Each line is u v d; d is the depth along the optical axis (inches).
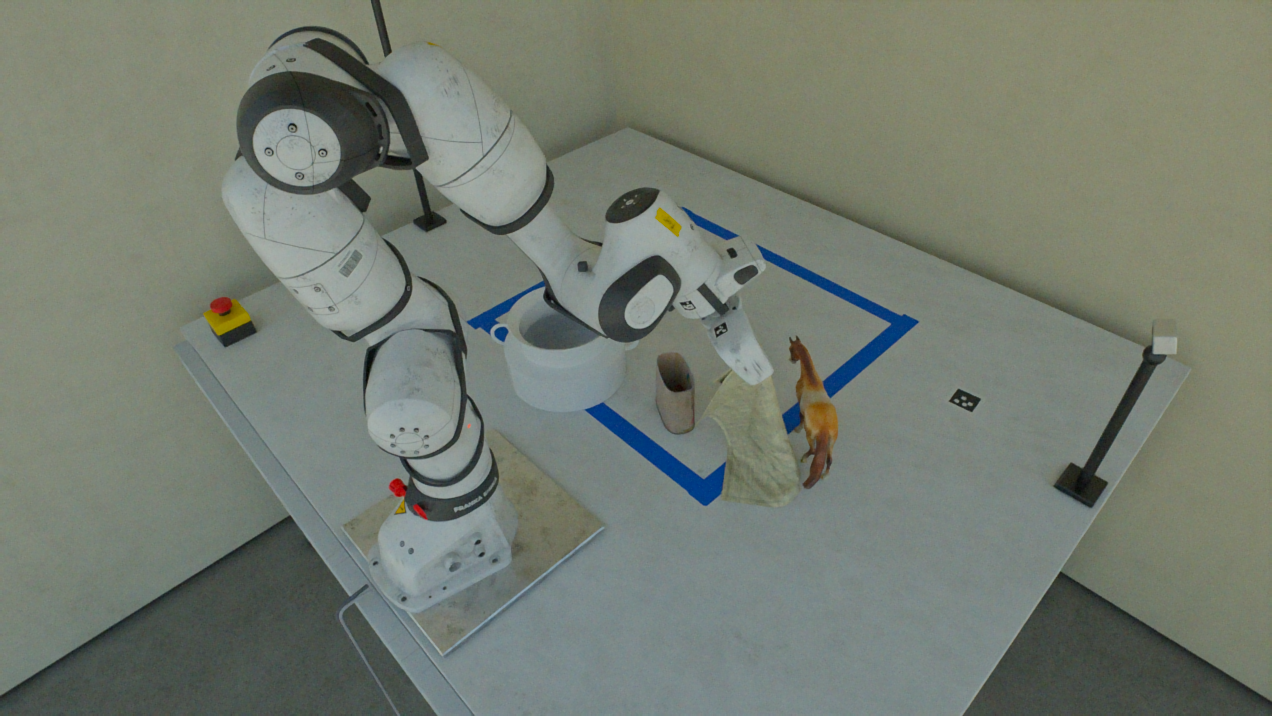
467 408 34.44
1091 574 70.57
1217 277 50.34
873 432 48.85
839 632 38.37
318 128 23.48
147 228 58.19
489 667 37.57
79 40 49.56
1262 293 48.75
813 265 63.57
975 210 61.39
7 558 61.72
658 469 47.10
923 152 62.30
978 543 42.11
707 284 35.72
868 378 52.76
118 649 70.55
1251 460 54.44
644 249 33.45
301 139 23.37
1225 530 58.53
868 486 45.50
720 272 36.06
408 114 25.77
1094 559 69.47
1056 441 47.67
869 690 36.01
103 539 67.29
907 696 35.71
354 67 25.41
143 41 52.27
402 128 25.63
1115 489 64.25
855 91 64.20
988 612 38.87
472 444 37.07
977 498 44.50
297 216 27.43
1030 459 46.62
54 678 68.38
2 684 66.33
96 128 52.64
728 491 45.53
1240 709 62.65
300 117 23.18
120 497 66.68
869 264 63.42
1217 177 47.50
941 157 61.32
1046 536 42.27
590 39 81.21
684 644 38.19
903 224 67.26
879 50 60.69
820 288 61.05
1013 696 64.58
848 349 55.19
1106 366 52.84
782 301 59.89
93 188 54.23
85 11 49.06
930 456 47.12
